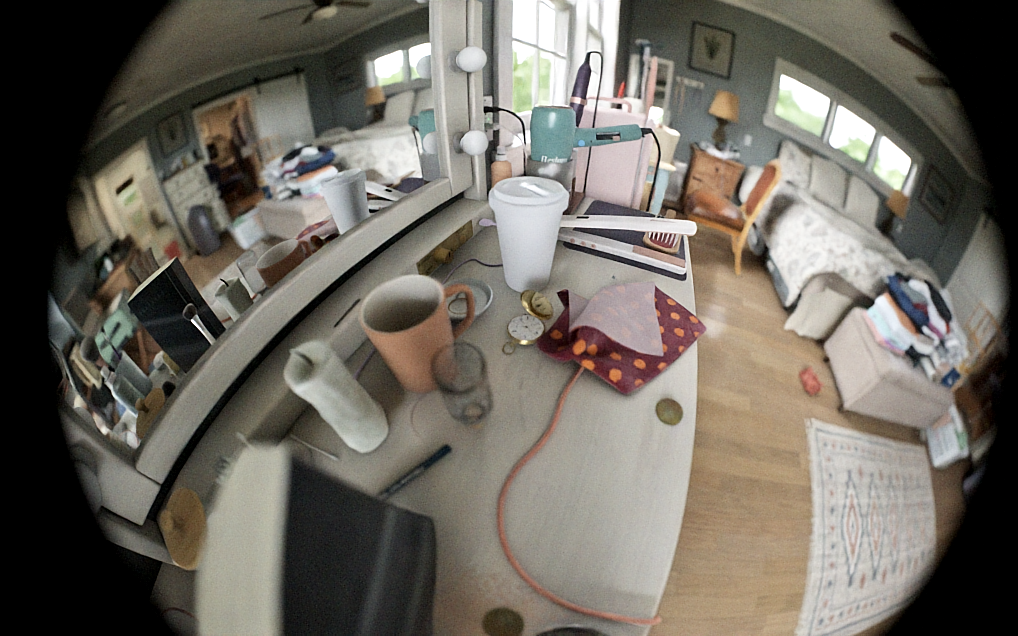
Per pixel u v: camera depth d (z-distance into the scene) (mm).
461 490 208
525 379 294
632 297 381
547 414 266
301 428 229
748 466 832
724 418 1005
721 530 669
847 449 749
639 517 190
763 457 847
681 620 453
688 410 264
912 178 960
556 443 244
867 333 800
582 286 408
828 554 428
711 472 842
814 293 1061
